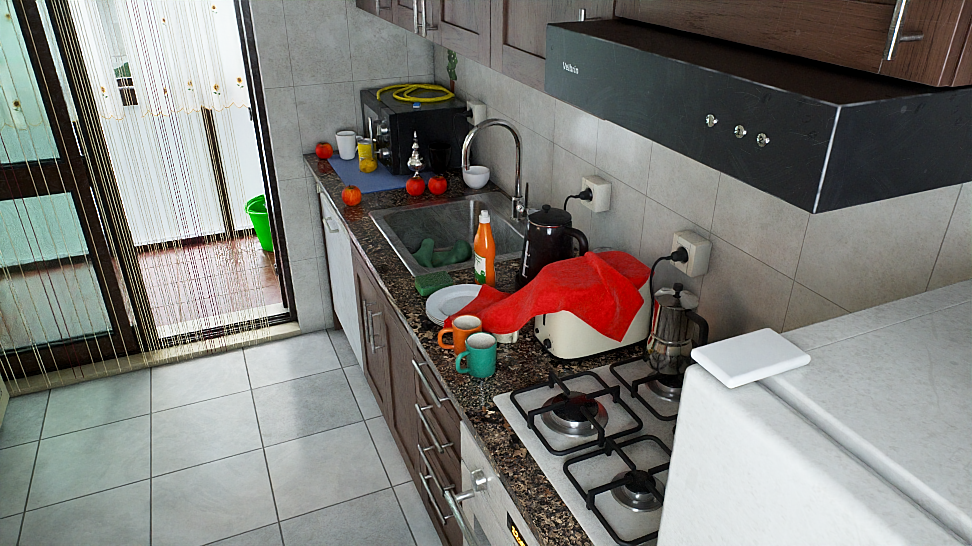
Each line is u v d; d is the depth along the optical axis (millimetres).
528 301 1579
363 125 2970
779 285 1387
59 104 2615
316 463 2572
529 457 1317
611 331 1572
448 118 2659
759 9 881
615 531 1152
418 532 2287
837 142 669
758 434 594
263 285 3801
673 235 1678
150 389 2971
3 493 2434
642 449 1329
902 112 690
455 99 2760
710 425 653
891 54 685
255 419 2795
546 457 1309
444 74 2944
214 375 3060
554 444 1341
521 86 2288
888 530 495
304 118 2919
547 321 1589
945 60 678
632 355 1623
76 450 2630
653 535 1125
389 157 2662
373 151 2733
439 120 2647
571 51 1076
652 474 1224
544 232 1779
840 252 1235
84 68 2497
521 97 2304
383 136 2687
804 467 554
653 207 1733
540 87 1467
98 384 2998
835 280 1257
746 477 618
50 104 2603
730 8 926
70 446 2649
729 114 785
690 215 1604
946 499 514
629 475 1233
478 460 1400
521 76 1540
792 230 1329
